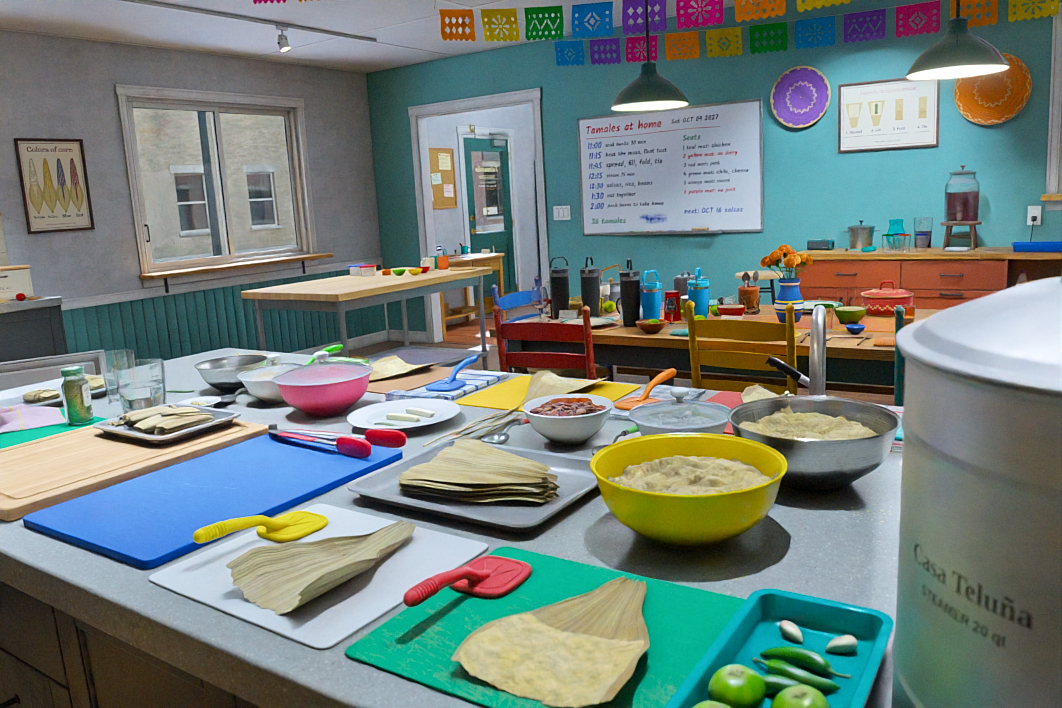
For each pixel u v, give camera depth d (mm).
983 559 449
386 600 828
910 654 529
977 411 443
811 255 5305
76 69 5518
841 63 5440
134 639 855
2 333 4664
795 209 5792
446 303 8553
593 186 6641
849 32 5375
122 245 5877
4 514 1112
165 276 5963
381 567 905
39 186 5364
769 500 879
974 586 457
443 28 5141
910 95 5242
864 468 1013
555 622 762
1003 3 4860
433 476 1115
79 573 937
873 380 2937
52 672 1105
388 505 1104
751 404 1183
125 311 5915
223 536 1020
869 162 5459
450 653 724
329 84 7418
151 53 5967
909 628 529
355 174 7754
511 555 918
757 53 5735
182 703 927
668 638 728
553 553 926
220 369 1805
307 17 5398
